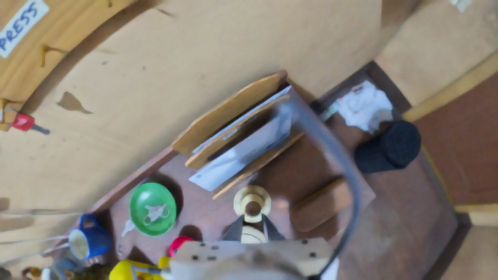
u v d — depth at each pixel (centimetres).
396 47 96.1
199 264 12.7
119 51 18.0
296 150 43.0
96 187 37.7
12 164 14.7
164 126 38.2
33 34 7.8
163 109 33.4
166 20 18.7
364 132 123.4
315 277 10.6
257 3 24.4
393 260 99.9
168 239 39.1
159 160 39.4
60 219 35.0
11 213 17.8
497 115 47.3
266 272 8.6
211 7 20.9
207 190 41.6
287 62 48.0
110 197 37.4
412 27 75.9
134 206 38.6
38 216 26.6
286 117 5.2
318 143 43.2
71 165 26.0
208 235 39.2
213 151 36.9
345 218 38.8
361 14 45.5
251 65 39.3
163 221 38.8
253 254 9.6
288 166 42.2
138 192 39.1
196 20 21.4
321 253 13.4
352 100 127.9
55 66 11.9
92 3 10.3
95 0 10.2
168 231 39.5
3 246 19.4
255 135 32.8
